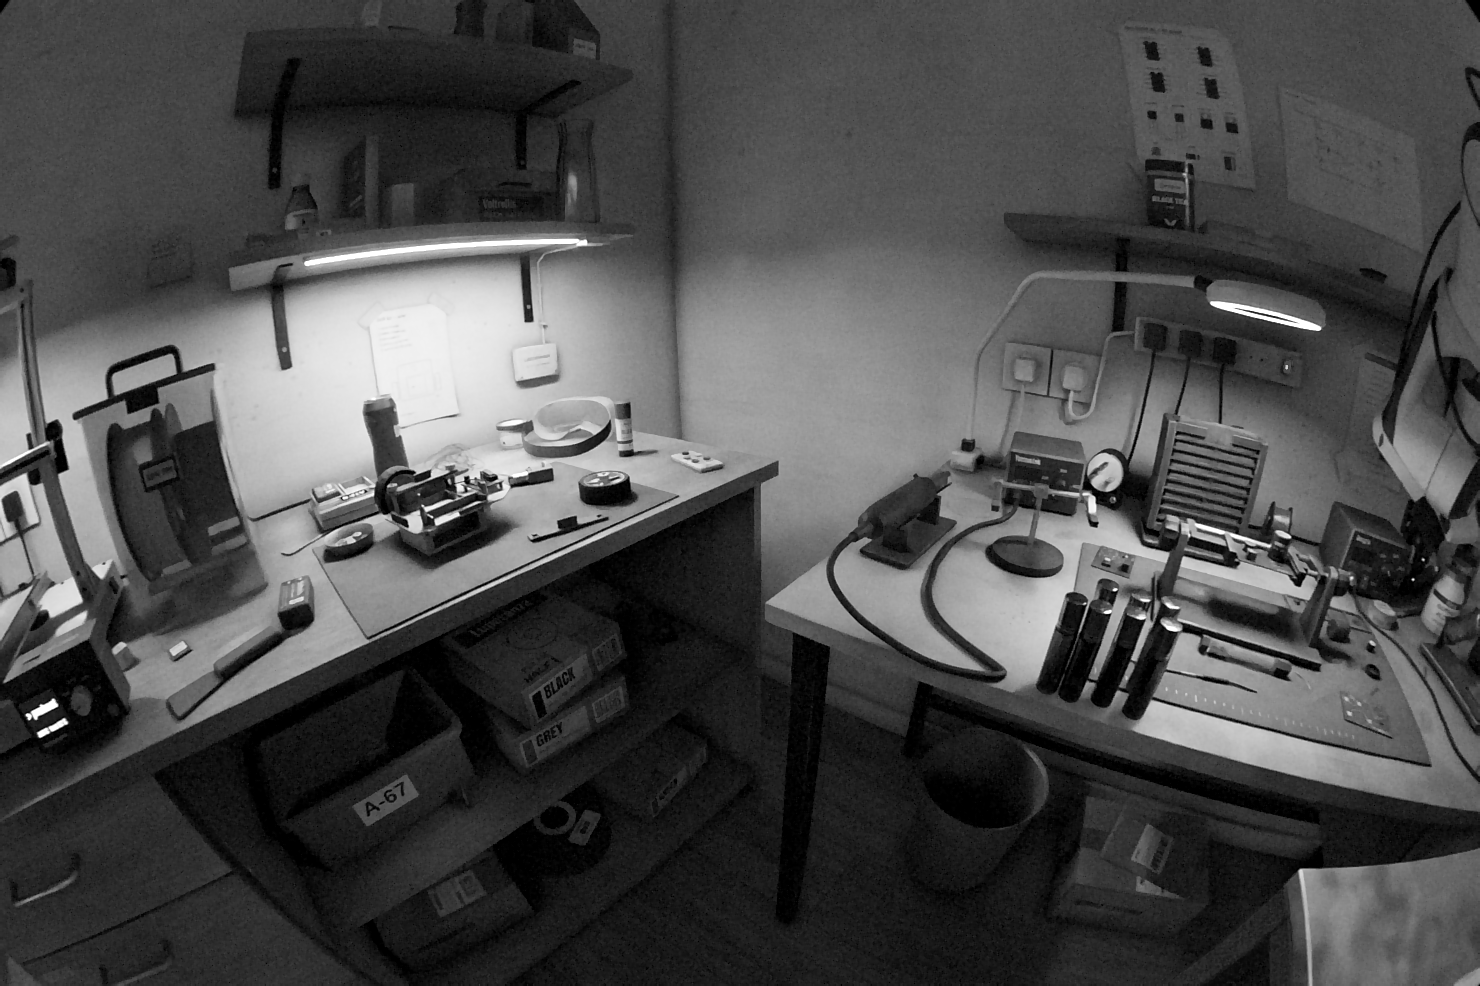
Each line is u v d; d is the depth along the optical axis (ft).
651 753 3.371
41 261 0.701
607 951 2.357
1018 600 1.608
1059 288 2.422
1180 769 2.558
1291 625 1.159
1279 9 0.809
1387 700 0.718
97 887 0.398
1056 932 2.180
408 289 2.519
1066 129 2.041
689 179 3.685
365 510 2.021
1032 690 1.208
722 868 2.972
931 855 2.600
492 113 2.518
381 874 1.543
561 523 1.865
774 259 3.491
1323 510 1.697
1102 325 2.336
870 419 3.447
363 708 2.115
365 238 1.654
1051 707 1.146
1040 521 2.178
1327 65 0.787
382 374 2.530
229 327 1.758
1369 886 0.284
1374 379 1.307
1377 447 1.011
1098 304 2.312
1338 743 0.700
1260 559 1.192
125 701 0.709
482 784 2.111
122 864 0.516
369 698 2.142
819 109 2.866
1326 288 1.269
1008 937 2.242
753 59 2.972
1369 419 1.383
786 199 3.266
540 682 2.171
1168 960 1.684
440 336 2.756
